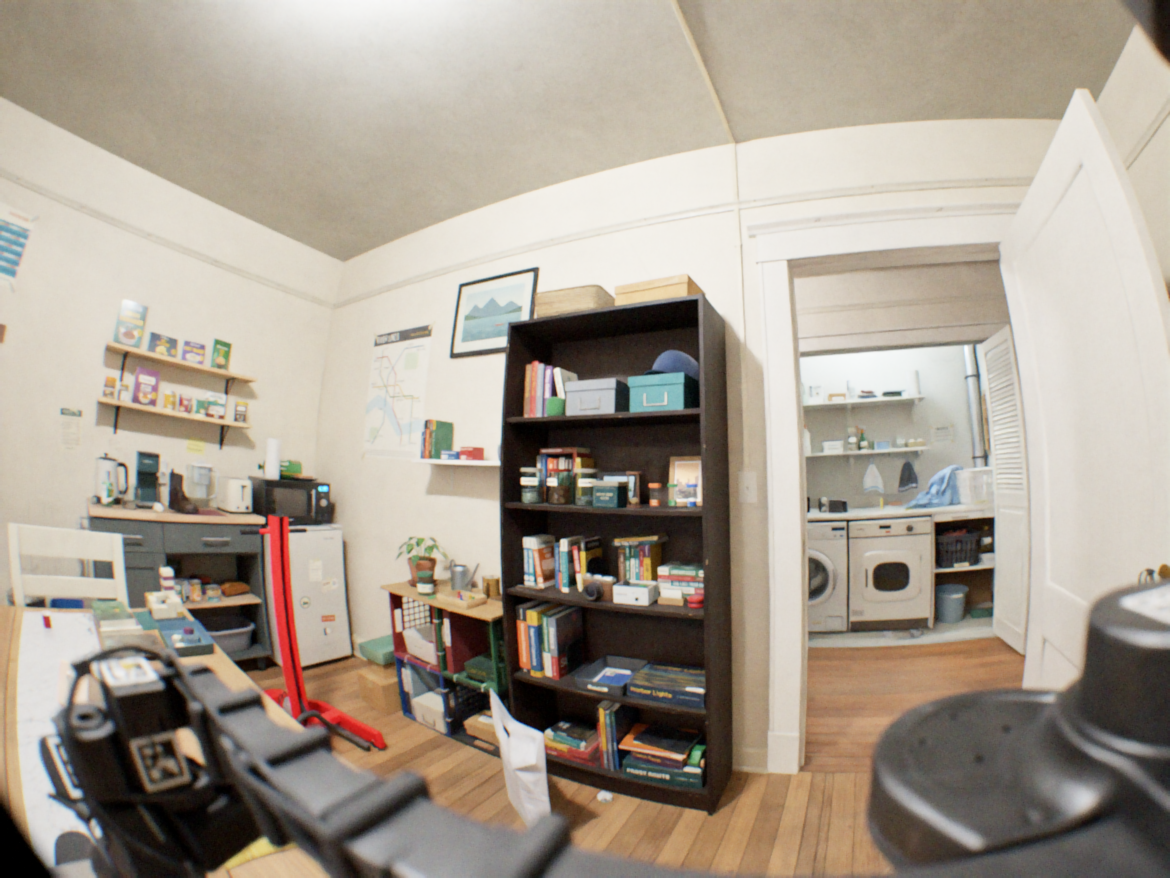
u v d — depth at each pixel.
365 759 1.160
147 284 1.353
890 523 3.088
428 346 2.317
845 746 1.560
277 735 0.114
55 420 0.778
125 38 0.516
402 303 2.465
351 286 2.703
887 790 0.130
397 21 1.108
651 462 1.778
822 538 3.203
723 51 1.458
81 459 0.920
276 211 2.014
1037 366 1.354
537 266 2.153
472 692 1.775
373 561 2.197
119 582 0.538
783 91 1.662
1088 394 0.996
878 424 3.902
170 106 0.966
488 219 2.364
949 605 2.916
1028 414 1.441
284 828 0.080
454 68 1.394
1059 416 1.193
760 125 1.876
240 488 1.699
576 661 1.595
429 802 0.110
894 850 0.114
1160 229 1.199
